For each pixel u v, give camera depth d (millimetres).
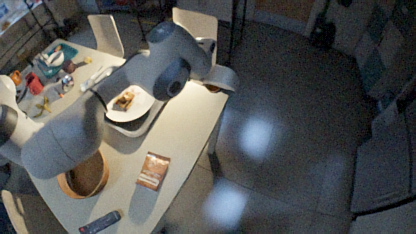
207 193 1024
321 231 576
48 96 845
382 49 741
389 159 350
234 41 1997
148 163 515
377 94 892
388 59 640
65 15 3689
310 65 1543
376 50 858
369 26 978
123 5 2952
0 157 254
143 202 451
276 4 1836
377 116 776
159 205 439
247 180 1020
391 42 572
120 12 3217
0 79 392
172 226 909
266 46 1853
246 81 1576
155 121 634
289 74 1527
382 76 758
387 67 666
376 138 573
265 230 753
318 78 1411
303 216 719
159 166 505
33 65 1119
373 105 980
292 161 1009
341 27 1372
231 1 1917
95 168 540
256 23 2203
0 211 587
